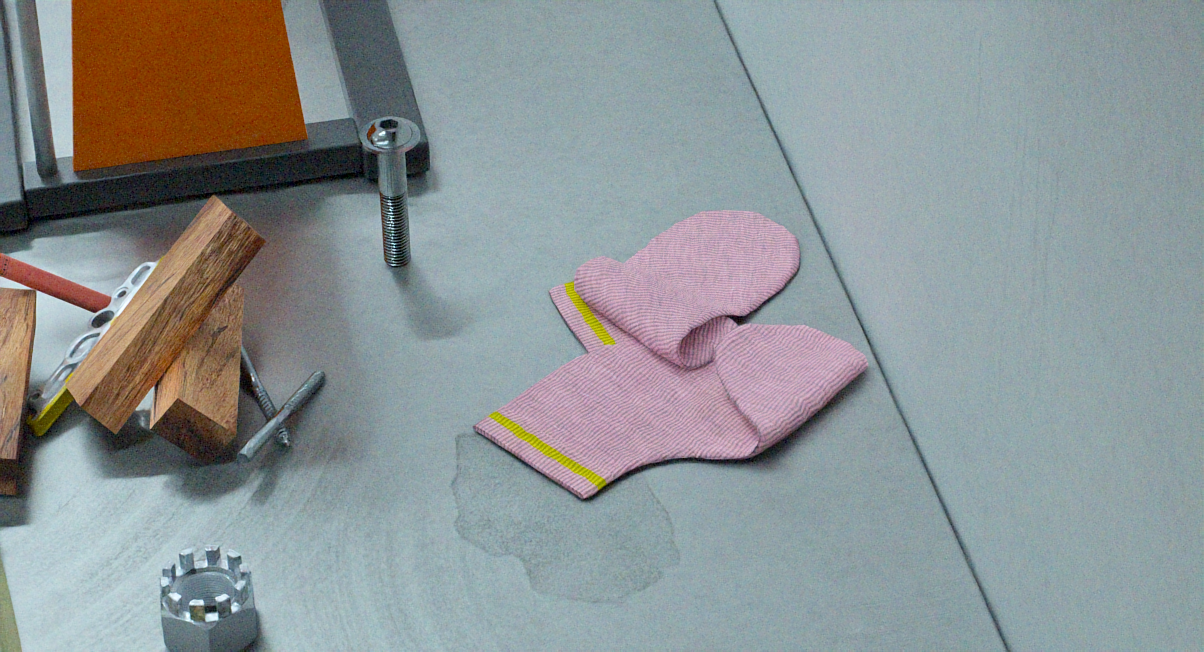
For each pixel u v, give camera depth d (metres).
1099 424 1.395
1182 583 1.313
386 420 1.721
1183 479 1.295
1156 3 1.252
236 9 1.833
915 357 1.693
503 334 1.780
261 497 1.672
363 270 1.830
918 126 1.626
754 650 1.575
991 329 1.543
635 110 1.957
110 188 1.868
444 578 1.620
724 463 1.689
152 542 1.644
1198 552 1.288
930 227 1.629
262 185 1.899
